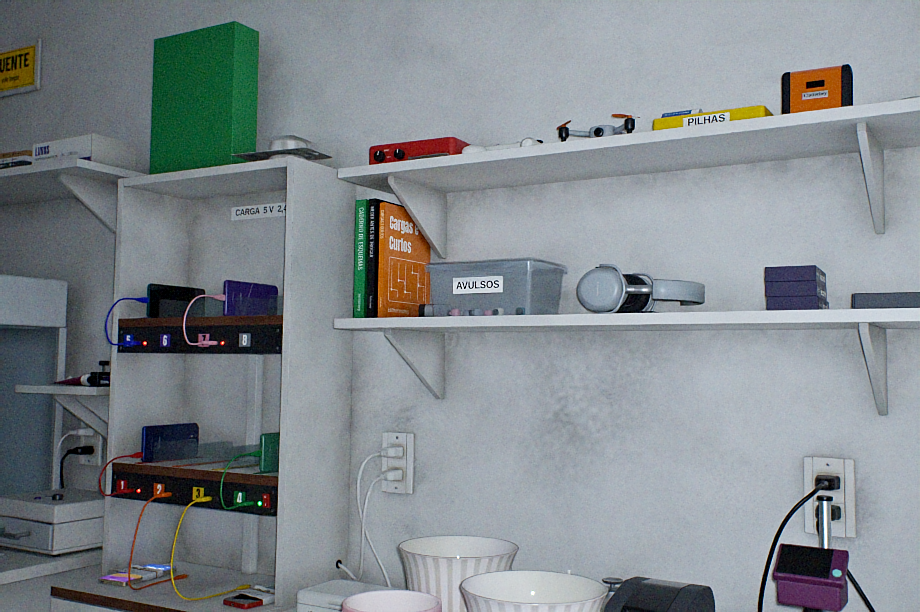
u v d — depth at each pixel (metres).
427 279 1.863
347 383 1.979
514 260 1.816
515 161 1.603
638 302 1.596
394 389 1.937
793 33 1.578
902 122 1.331
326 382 1.919
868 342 1.329
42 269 2.539
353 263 2.006
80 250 2.466
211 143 2.055
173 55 2.133
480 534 1.814
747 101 1.609
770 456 1.551
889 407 1.467
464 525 1.833
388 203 1.754
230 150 2.025
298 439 1.842
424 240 1.857
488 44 1.878
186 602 1.819
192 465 2.005
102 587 1.937
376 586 1.736
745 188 1.601
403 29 1.986
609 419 1.696
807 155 1.535
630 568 1.658
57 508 2.036
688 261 1.642
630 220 1.701
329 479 1.921
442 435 1.872
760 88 1.600
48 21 2.594
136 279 2.121
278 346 1.839
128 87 2.413
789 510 1.531
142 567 2.057
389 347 1.951
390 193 1.976
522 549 1.766
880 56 1.508
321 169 1.922
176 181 2.032
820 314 1.315
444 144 1.729
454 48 1.918
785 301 1.372
